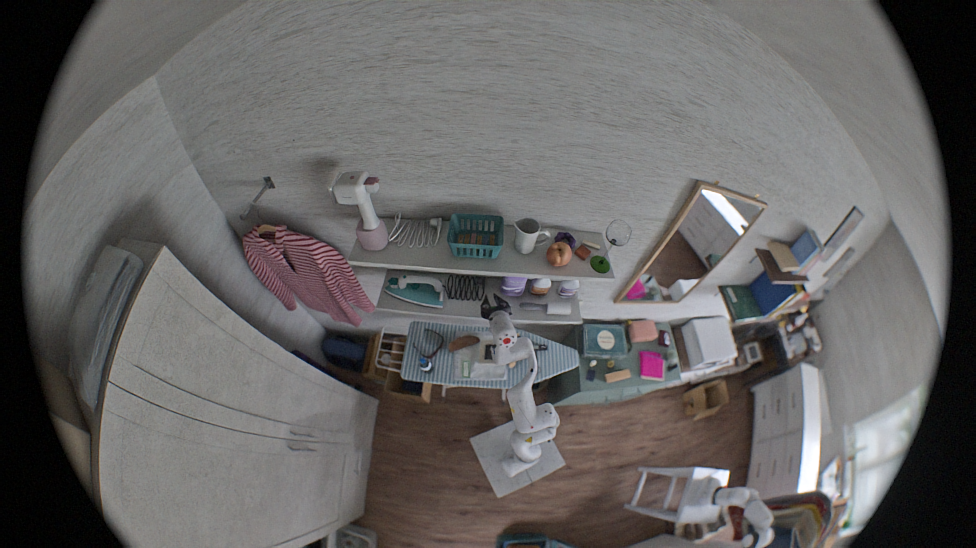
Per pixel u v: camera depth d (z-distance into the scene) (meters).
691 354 1.451
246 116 0.570
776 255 0.787
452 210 0.905
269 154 0.700
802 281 0.788
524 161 0.738
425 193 0.849
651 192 0.776
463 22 0.444
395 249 0.851
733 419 1.628
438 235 0.871
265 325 1.292
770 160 0.562
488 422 1.837
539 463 1.147
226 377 0.506
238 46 0.379
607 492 1.417
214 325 0.492
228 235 0.984
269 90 0.521
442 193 0.847
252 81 0.482
